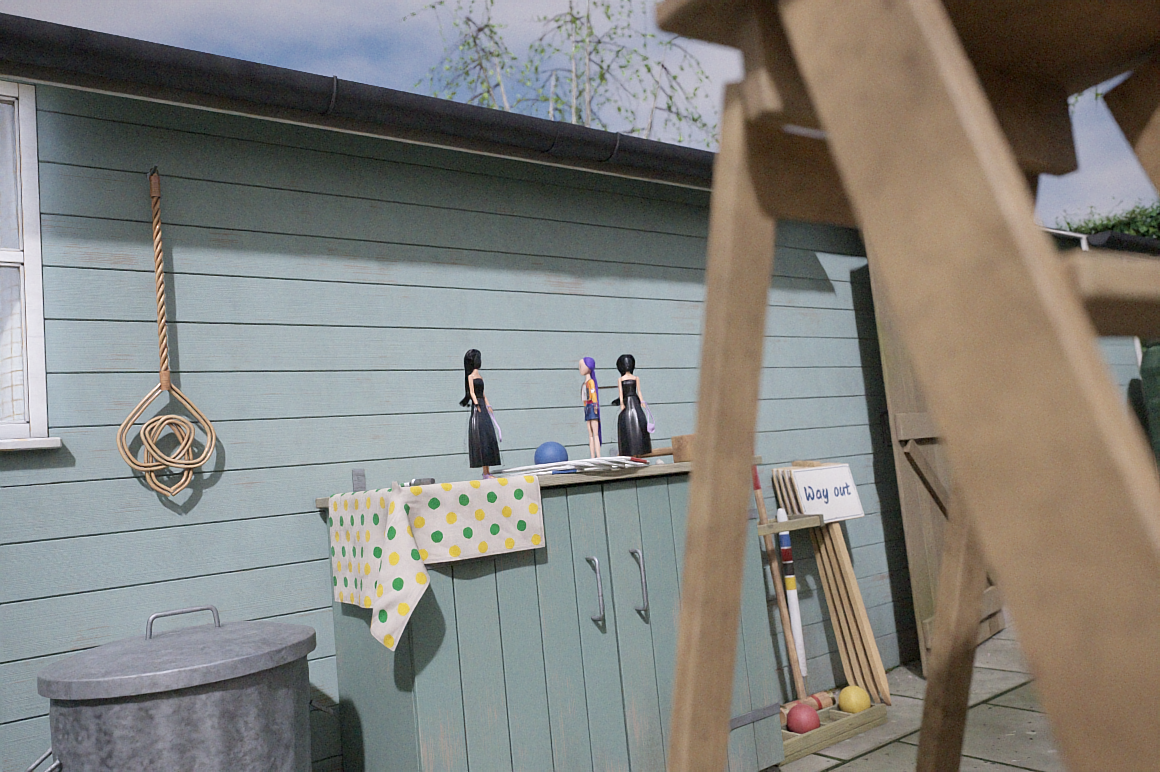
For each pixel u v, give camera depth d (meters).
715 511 0.573
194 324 1.931
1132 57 0.650
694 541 0.580
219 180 2.007
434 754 1.649
